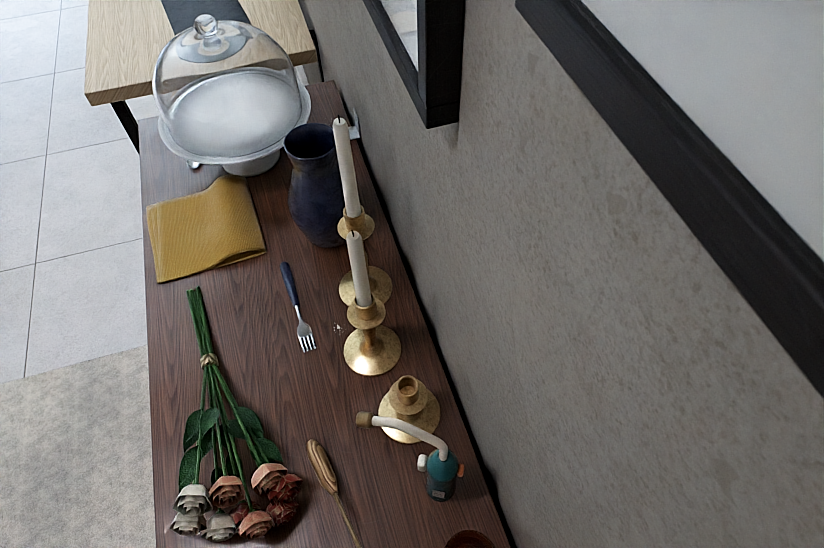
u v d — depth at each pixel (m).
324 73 1.607
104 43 1.488
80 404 1.702
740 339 0.231
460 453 0.801
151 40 1.492
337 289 0.969
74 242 2.080
